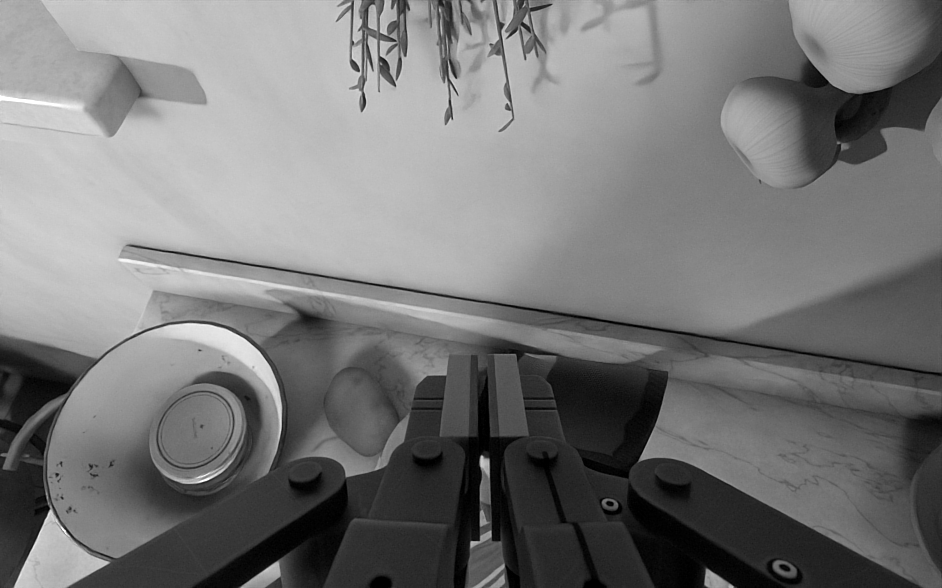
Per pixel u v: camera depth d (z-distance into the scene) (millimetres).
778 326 459
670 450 521
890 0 159
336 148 360
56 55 323
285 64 303
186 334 516
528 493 80
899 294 386
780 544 69
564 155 325
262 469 506
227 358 537
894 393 484
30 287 760
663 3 232
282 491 82
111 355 497
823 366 482
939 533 484
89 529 444
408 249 462
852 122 248
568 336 508
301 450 532
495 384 113
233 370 541
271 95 327
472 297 521
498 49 229
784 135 212
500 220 398
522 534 68
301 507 79
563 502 78
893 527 487
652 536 78
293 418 546
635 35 248
